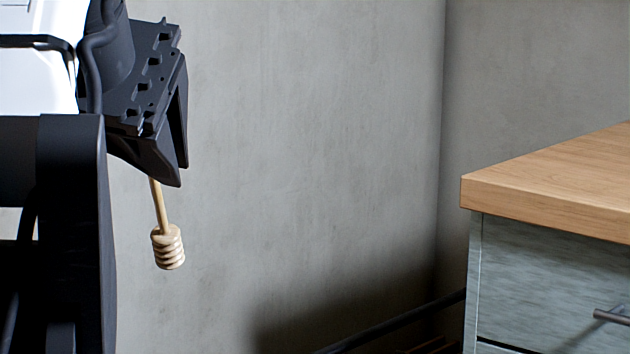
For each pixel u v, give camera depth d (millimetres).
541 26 2351
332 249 2329
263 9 2104
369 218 2391
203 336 2128
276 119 2169
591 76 2313
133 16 1911
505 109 2420
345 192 2329
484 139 2455
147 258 2011
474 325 1797
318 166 2265
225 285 2146
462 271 2530
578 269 1696
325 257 2319
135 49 925
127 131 904
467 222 2506
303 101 2210
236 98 2094
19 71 648
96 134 620
